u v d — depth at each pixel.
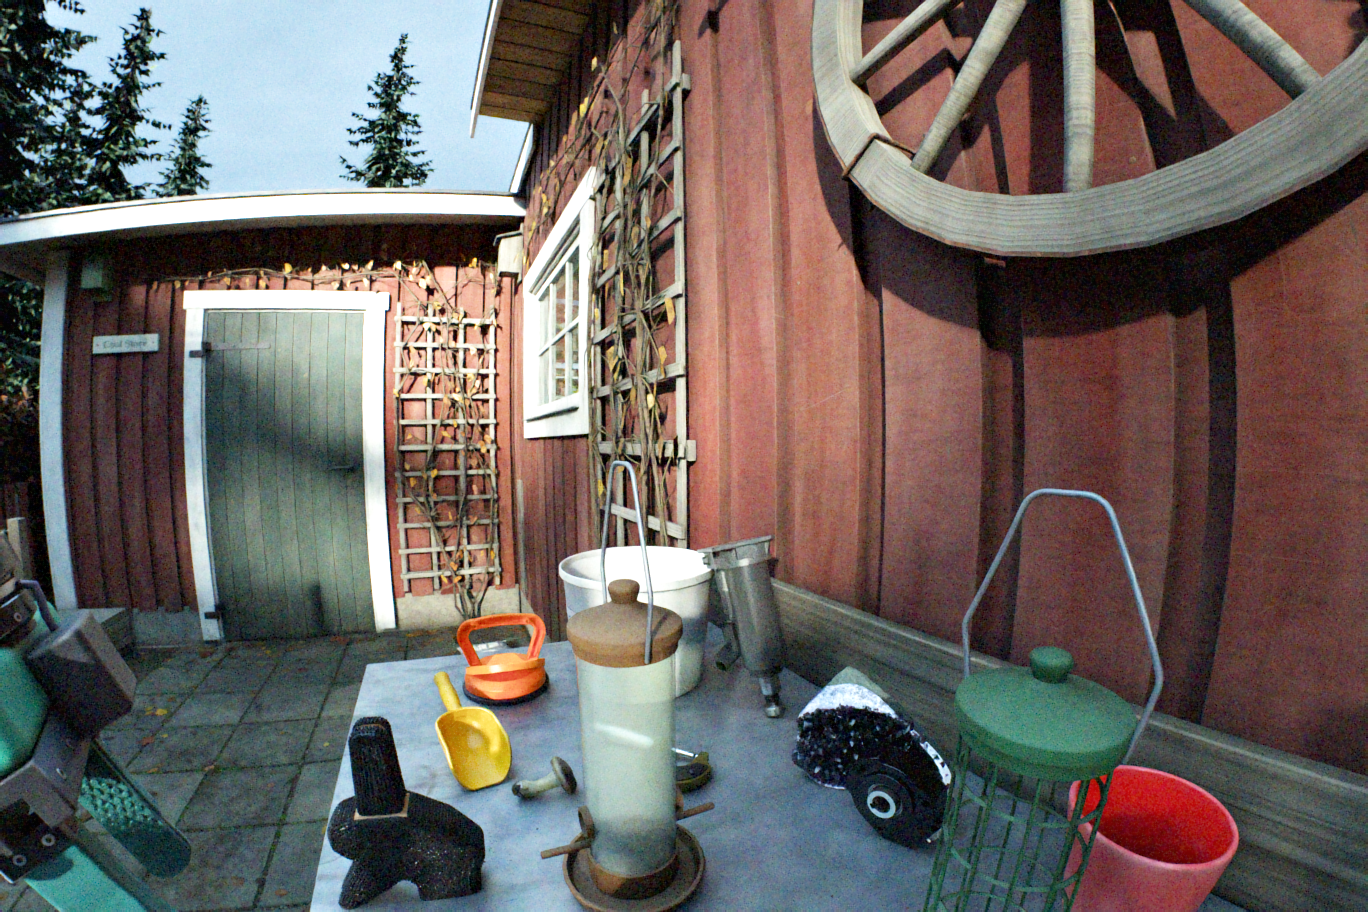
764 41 0.733
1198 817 0.223
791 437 0.759
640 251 1.109
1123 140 0.305
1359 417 0.188
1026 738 0.180
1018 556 0.440
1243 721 0.243
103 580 2.163
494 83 2.064
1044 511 0.400
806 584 0.706
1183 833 0.229
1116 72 0.296
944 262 0.480
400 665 0.693
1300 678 0.213
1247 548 0.253
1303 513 0.220
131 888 0.099
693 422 1.002
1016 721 0.190
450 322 2.978
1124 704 0.189
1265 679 0.234
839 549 0.646
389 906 0.281
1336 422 0.201
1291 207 0.189
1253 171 0.194
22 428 2.393
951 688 0.457
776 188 0.749
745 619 0.574
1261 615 0.241
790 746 0.509
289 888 0.986
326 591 2.756
